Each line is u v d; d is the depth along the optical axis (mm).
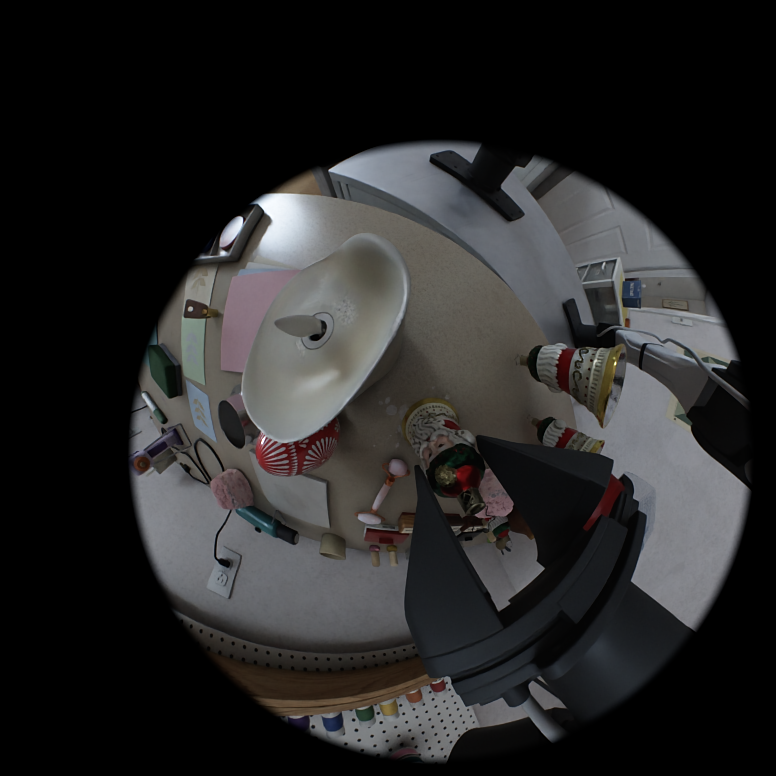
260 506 111
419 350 99
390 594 234
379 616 158
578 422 431
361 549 293
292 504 133
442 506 243
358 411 113
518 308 82
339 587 172
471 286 64
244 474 70
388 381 107
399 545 316
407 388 116
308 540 216
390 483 156
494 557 546
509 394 148
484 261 64
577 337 150
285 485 112
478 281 61
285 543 153
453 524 244
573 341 167
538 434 145
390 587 254
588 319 119
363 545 277
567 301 94
